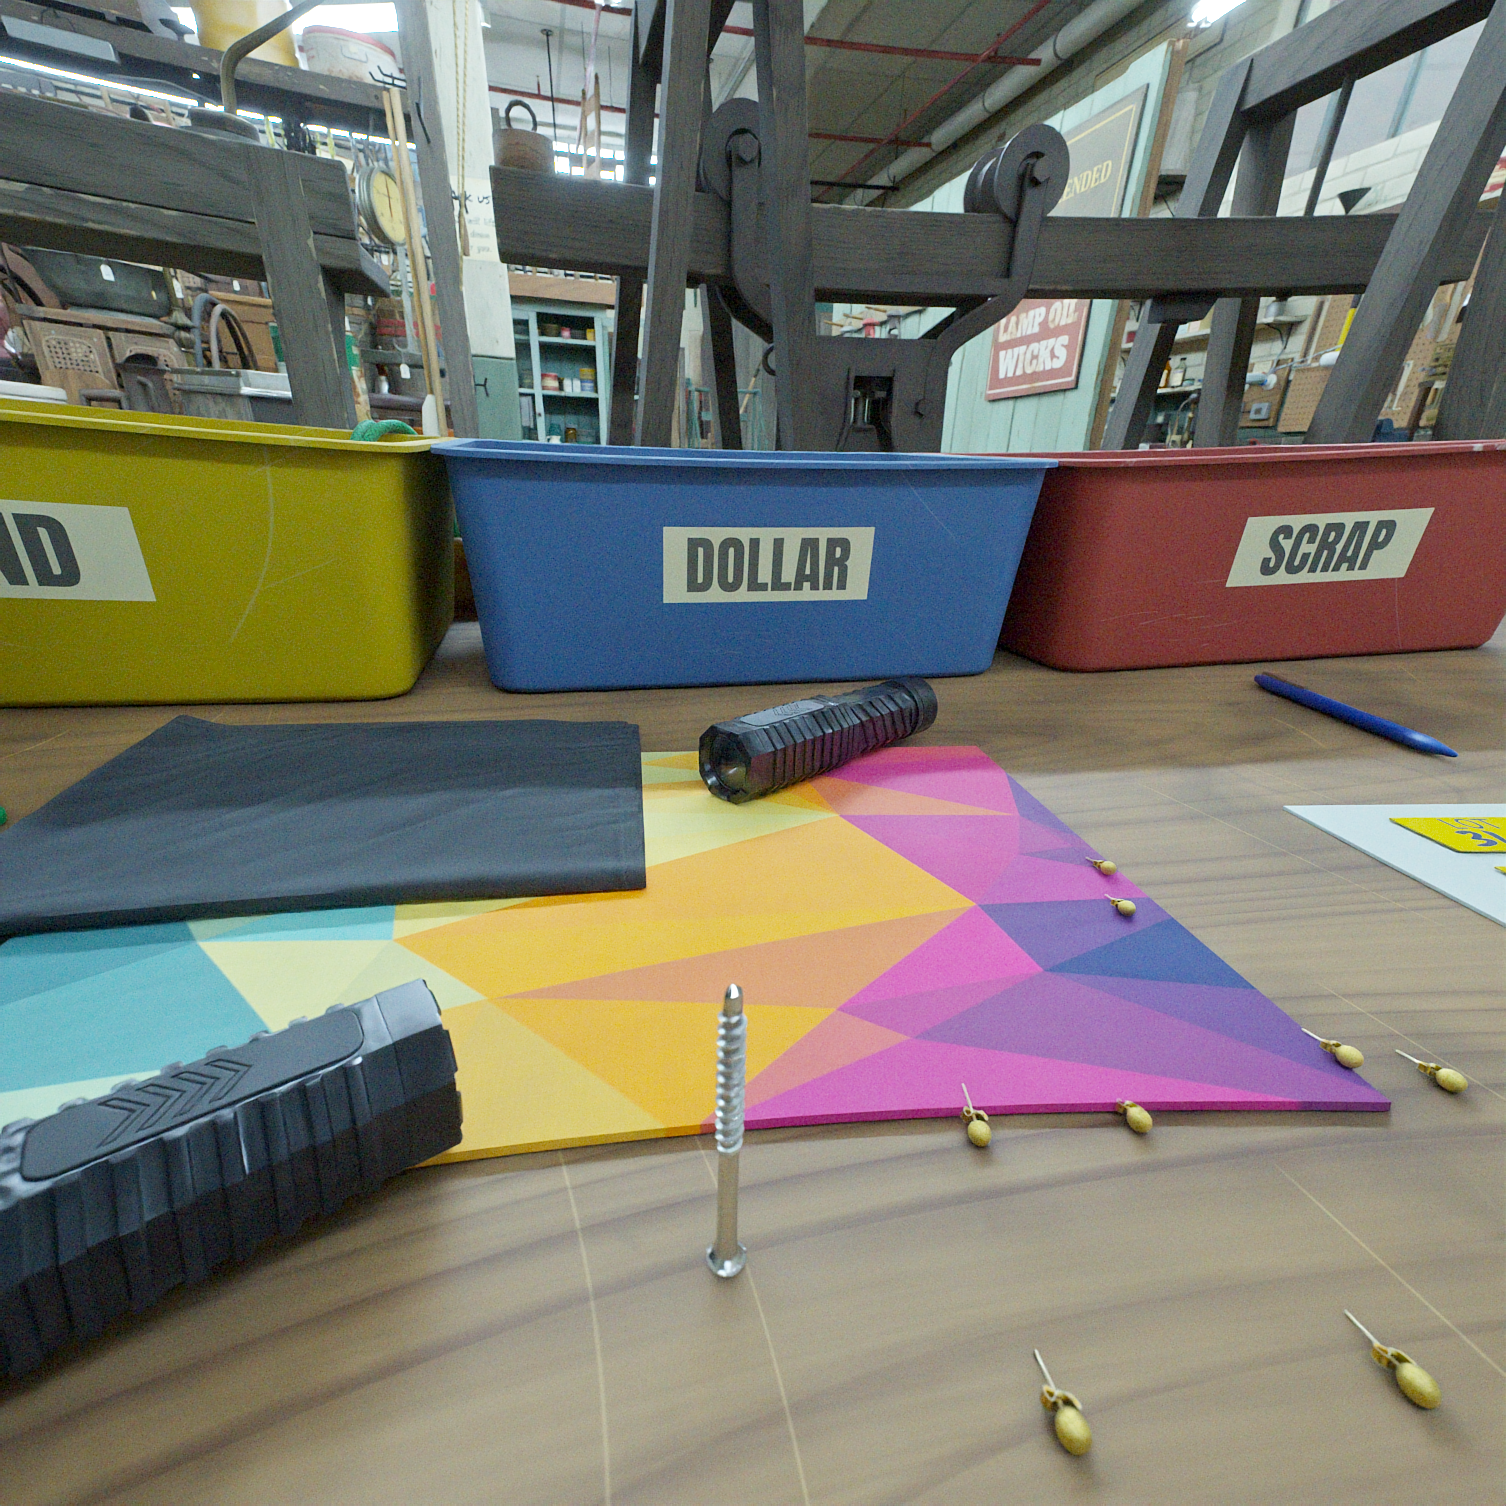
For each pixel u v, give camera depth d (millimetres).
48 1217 150
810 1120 203
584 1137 195
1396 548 620
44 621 451
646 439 1040
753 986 246
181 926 274
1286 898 315
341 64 3627
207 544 449
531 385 5803
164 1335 164
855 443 1376
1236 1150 206
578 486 477
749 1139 199
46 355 3333
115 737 434
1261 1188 197
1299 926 297
